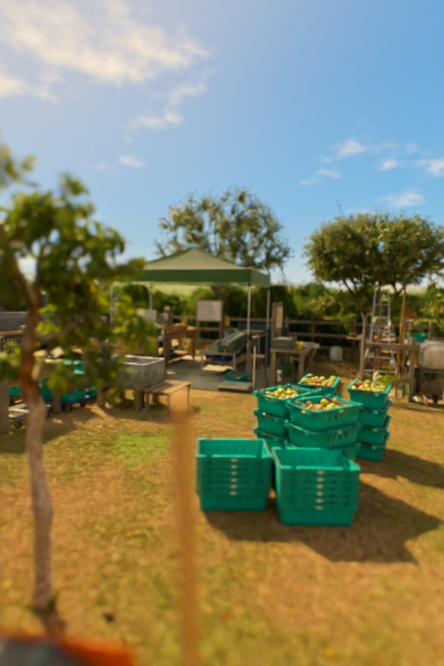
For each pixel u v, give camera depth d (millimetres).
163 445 4581
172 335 9945
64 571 2499
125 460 4141
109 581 2416
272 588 2379
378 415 4226
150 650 1965
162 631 2072
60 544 2746
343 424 3604
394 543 2853
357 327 12454
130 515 3117
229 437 4904
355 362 11422
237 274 8394
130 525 2981
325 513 3004
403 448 4699
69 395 5801
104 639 2022
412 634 2108
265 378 8077
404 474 3986
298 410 3638
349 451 3634
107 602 2245
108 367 2211
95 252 2115
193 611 846
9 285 1827
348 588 2409
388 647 2025
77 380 1978
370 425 4283
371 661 1931
